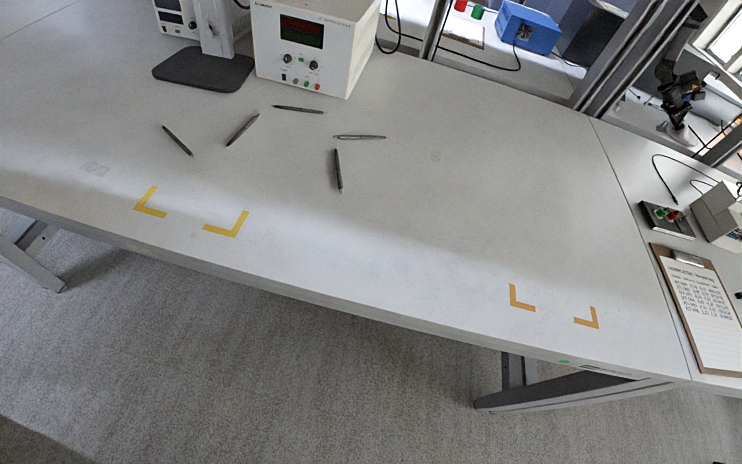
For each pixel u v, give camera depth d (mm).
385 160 648
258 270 449
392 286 478
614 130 997
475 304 488
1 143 479
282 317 1209
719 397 1360
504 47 1238
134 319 1082
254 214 504
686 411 1285
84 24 764
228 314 1171
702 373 489
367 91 798
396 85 847
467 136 766
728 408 1330
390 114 754
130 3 880
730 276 677
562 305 521
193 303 1166
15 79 584
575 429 1160
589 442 1138
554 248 598
